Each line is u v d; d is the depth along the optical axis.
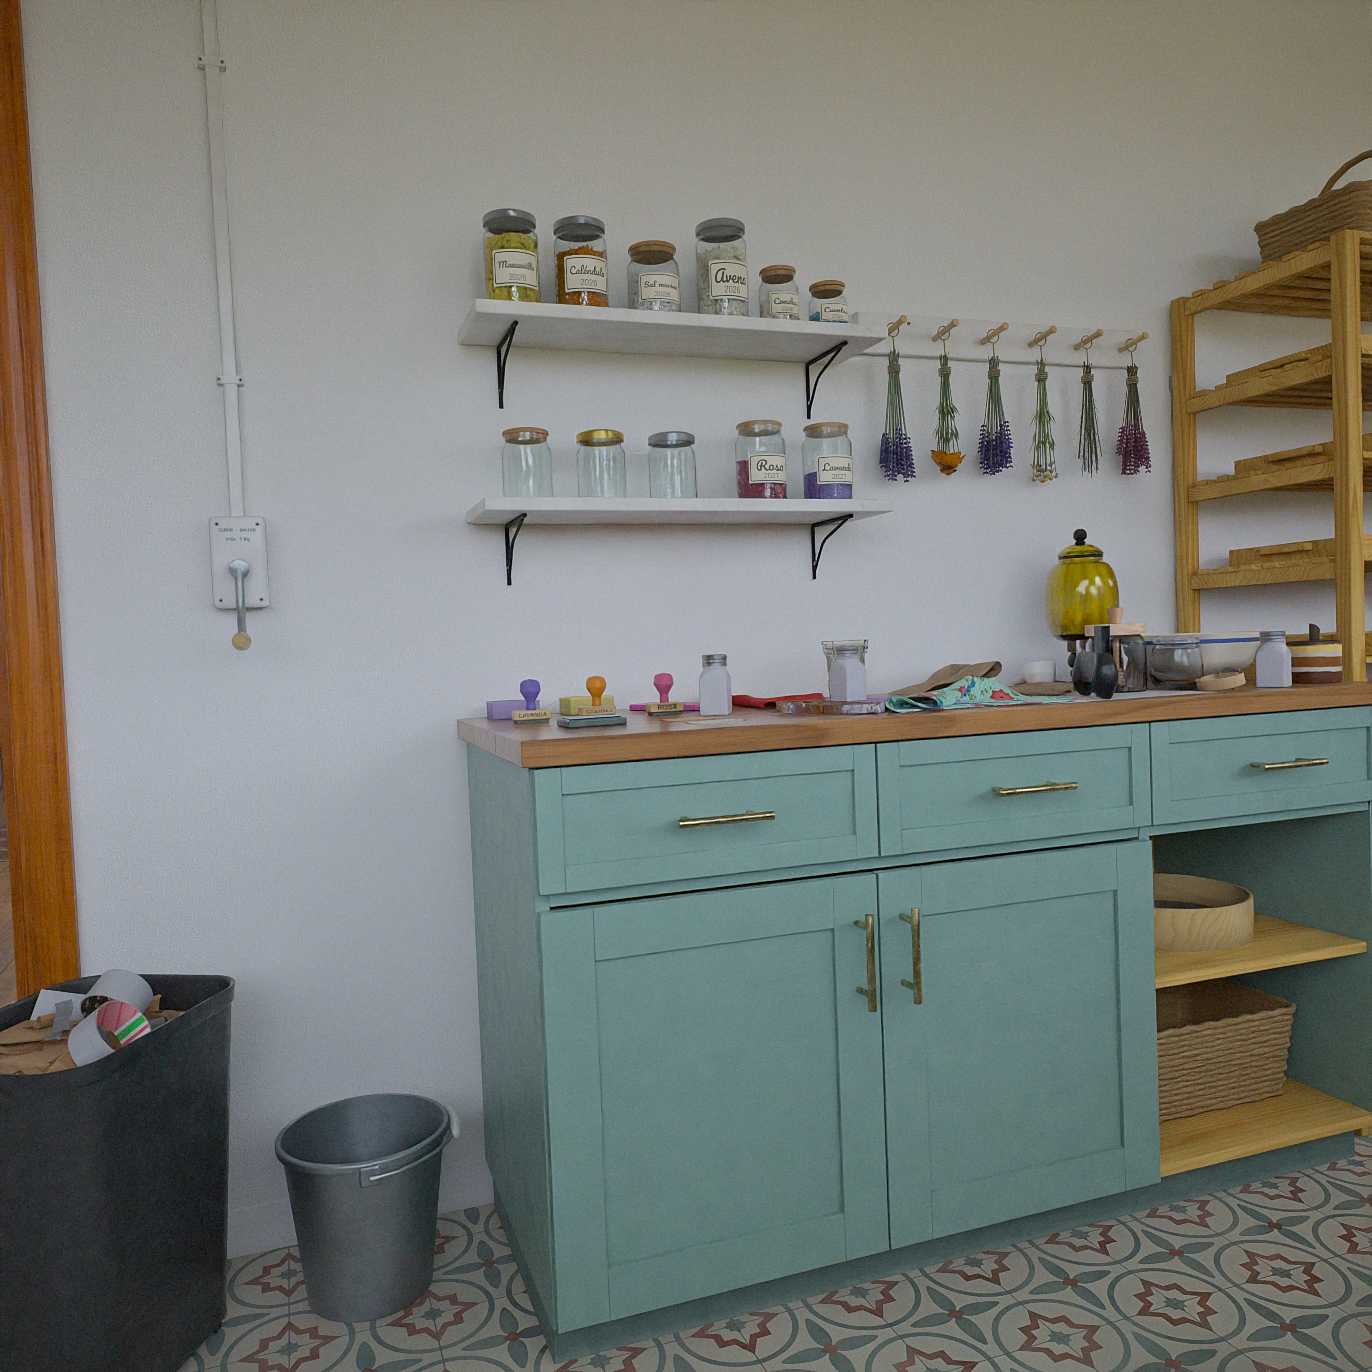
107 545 1.728
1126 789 1.728
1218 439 2.472
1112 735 1.707
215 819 1.789
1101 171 2.349
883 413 2.185
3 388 1.664
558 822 1.414
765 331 1.897
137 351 1.737
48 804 1.694
